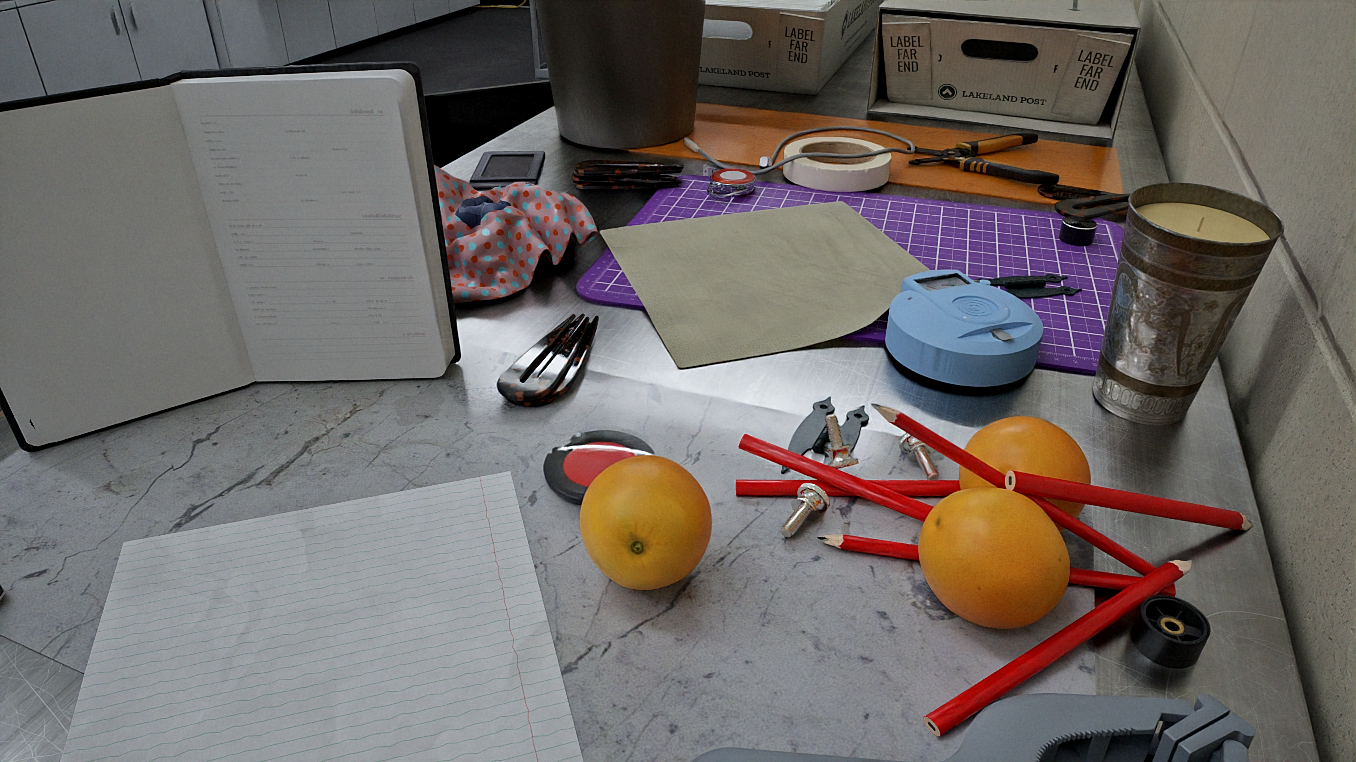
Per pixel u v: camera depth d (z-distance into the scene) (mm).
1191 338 508
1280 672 389
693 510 407
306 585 438
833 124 1098
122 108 479
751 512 484
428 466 520
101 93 471
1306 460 465
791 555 456
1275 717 369
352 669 394
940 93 1141
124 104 478
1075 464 432
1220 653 399
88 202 489
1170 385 531
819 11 1118
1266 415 540
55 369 518
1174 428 550
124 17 3803
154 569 447
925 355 588
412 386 594
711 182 892
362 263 548
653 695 383
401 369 593
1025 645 404
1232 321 508
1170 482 505
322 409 571
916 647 404
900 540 465
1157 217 522
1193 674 389
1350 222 467
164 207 513
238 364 581
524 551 458
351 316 569
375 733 366
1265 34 708
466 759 355
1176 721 342
